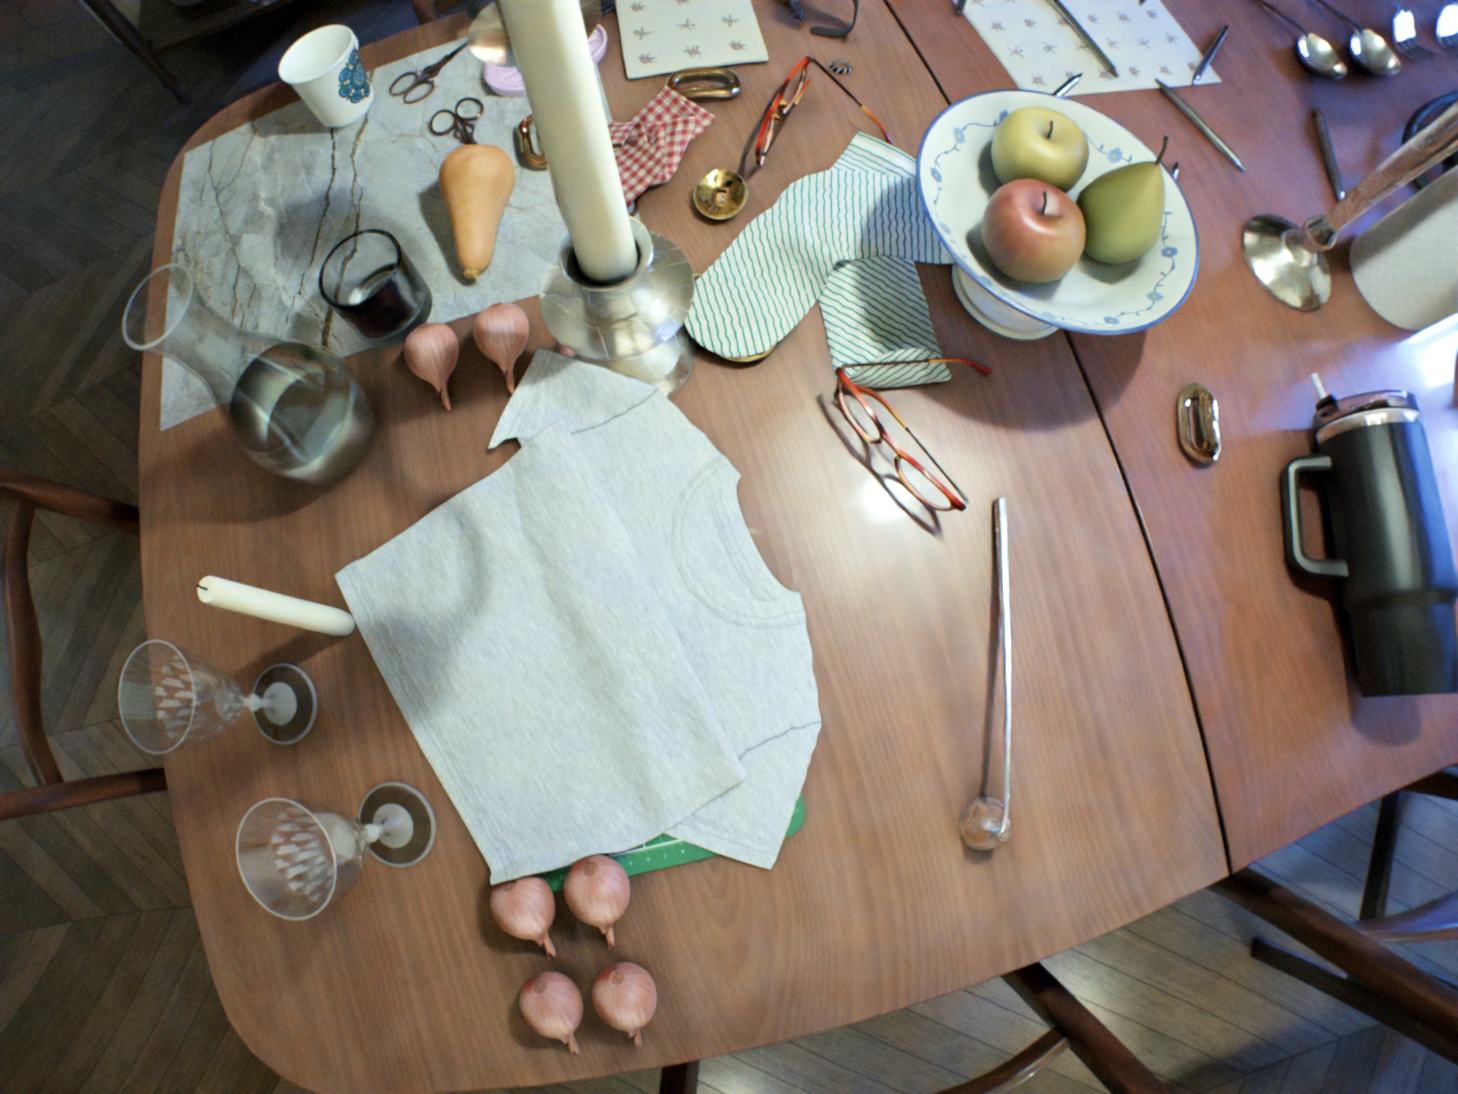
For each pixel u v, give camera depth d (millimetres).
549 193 625
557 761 521
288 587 560
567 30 147
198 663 549
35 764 601
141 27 1477
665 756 513
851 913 496
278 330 610
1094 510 550
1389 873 905
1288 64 652
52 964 1178
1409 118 632
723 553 548
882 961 488
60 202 1606
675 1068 653
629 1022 447
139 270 1526
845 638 537
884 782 515
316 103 606
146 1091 1122
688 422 572
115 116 1667
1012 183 446
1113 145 496
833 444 568
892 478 561
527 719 527
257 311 616
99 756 1272
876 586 544
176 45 1463
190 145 676
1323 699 509
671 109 626
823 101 640
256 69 1660
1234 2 674
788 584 547
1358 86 644
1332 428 506
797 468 565
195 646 552
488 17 273
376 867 512
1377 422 471
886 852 505
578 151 186
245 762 531
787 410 574
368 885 509
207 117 1631
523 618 543
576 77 162
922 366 552
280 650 549
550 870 507
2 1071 1138
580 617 533
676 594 542
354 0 1698
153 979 1170
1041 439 563
